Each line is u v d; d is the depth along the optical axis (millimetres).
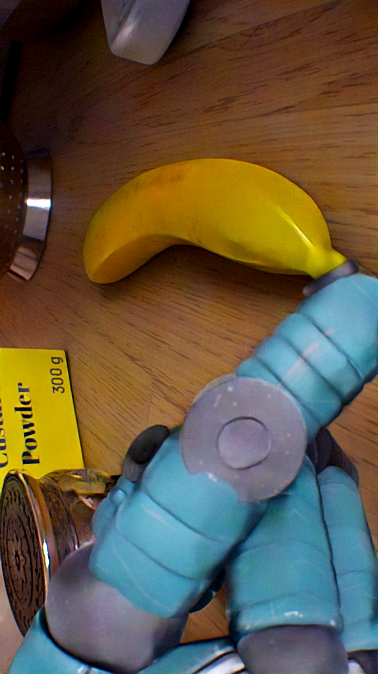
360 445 153
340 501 102
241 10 210
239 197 160
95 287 323
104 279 271
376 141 151
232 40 215
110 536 76
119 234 231
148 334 265
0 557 282
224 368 211
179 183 185
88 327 330
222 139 219
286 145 185
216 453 73
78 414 338
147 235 213
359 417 154
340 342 73
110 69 327
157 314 258
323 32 169
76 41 393
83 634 72
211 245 174
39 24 383
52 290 392
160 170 200
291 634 69
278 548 80
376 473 147
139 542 74
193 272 233
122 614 72
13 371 334
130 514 75
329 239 153
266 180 161
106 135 324
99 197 326
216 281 219
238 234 161
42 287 414
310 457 104
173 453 75
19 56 569
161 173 198
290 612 71
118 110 311
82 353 336
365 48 153
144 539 74
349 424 157
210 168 172
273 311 189
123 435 283
